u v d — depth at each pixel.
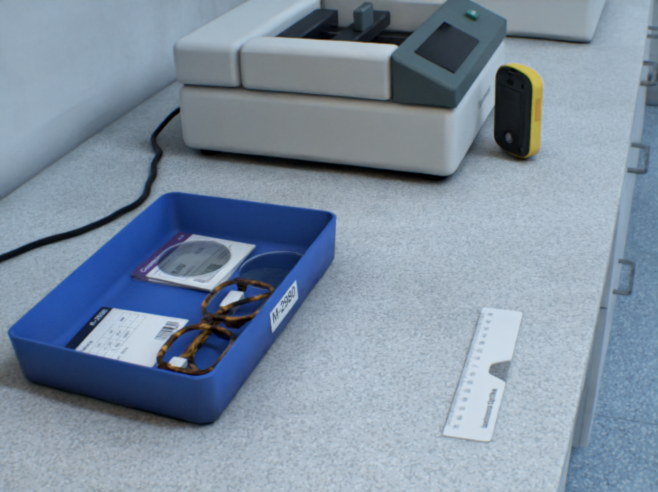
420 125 0.905
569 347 0.675
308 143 0.960
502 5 1.375
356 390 0.643
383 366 0.667
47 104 1.020
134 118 1.146
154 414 0.627
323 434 0.603
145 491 0.559
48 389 0.655
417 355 0.677
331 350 0.687
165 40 1.247
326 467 0.574
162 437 0.605
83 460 0.585
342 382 0.652
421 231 0.847
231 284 0.742
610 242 0.815
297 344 0.696
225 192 0.939
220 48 0.944
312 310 0.737
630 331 2.263
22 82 0.971
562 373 0.648
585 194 0.902
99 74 1.110
